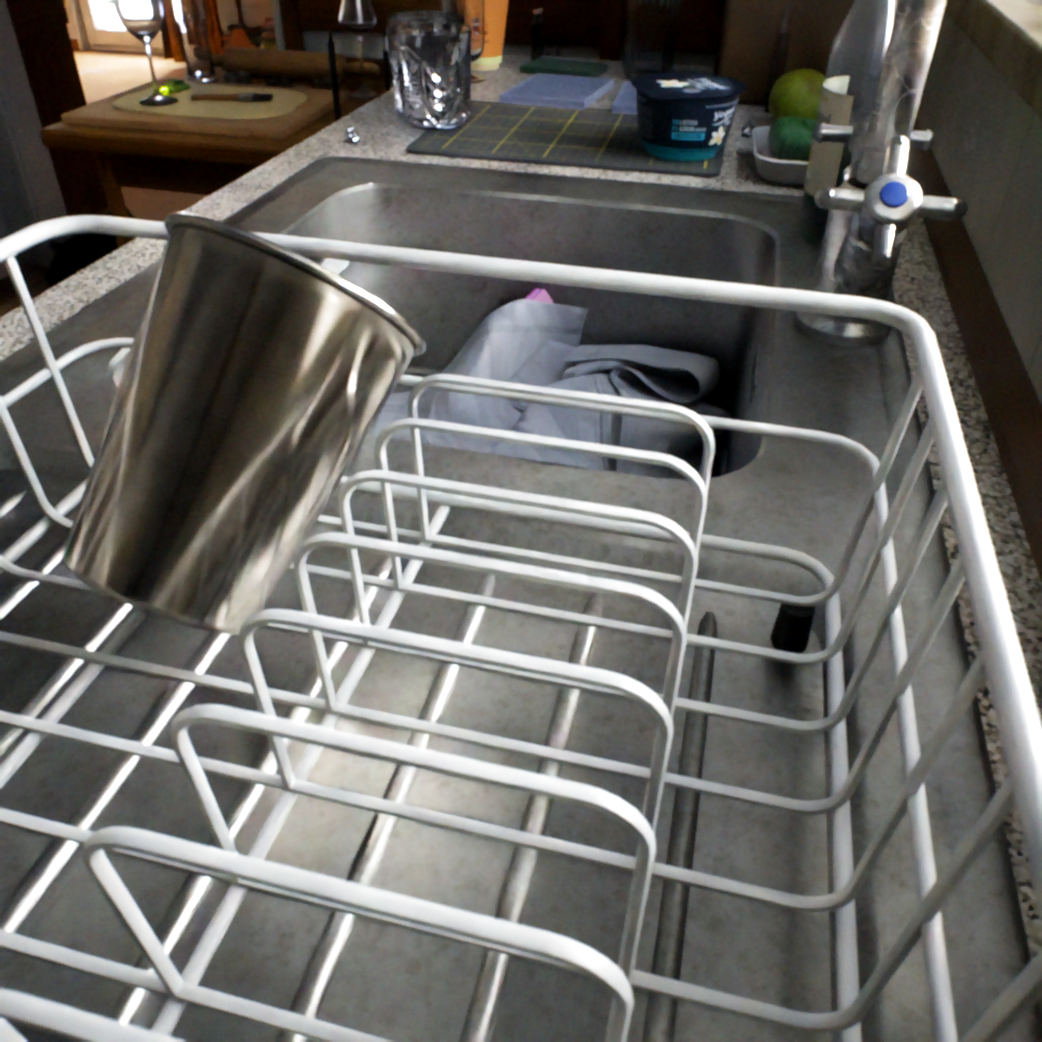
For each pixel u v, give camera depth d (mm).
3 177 2840
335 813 280
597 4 2114
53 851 265
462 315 827
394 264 320
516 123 944
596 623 313
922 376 252
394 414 794
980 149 635
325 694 275
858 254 478
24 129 2773
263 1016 207
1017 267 509
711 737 305
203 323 255
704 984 239
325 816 279
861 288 513
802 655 301
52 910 253
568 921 252
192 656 332
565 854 242
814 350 528
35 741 273
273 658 332
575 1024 230
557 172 817
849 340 531
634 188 774
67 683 321
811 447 442
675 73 865
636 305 781
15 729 302
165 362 258
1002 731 151
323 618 205
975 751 292
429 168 811
